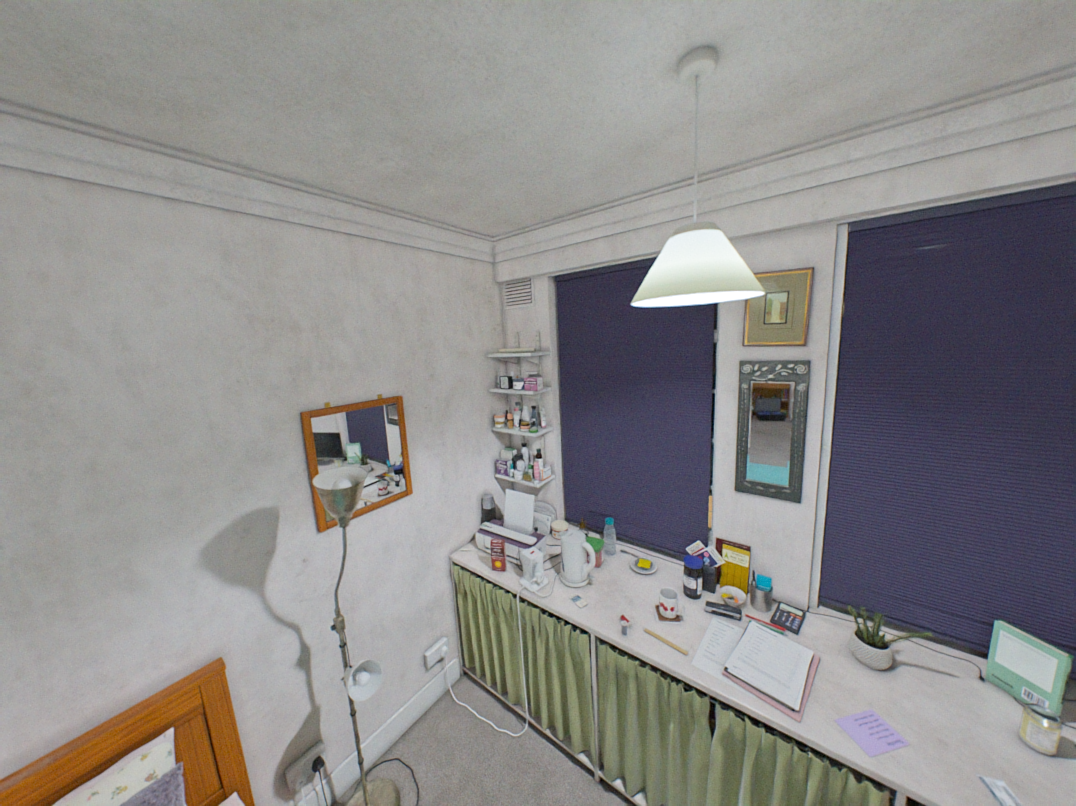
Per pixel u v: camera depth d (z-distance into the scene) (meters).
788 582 1.586
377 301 1.681
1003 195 1.090
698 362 1.714
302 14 0.657
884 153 1.161
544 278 2.135
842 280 1.347
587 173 1.360
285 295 1.384
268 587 1.391
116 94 0.827
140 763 0.971
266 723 1.408
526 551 1.822
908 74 0.893
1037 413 1.119
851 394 1.387
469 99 0.913
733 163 1.334
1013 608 1.209
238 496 1.301
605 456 2.106
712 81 0.889
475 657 2.090
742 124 1.083
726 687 1.238
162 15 0.642
